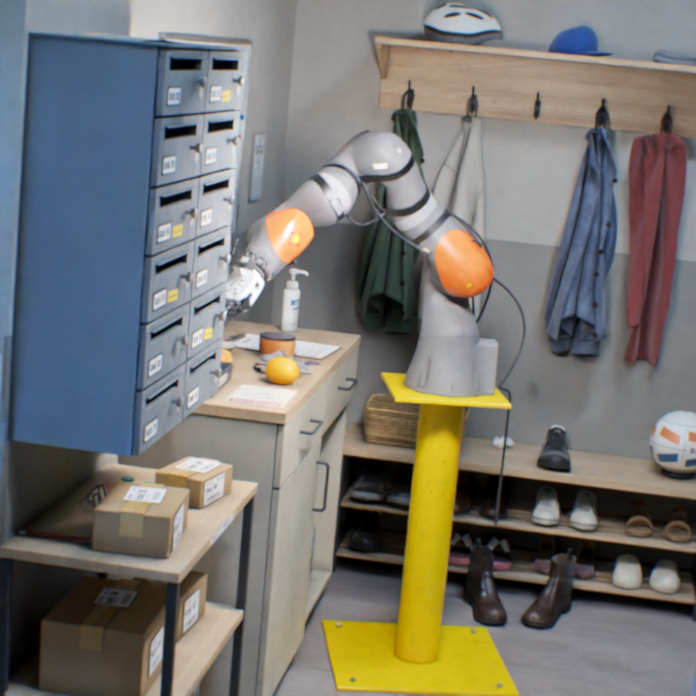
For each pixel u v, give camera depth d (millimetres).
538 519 5317
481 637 4916
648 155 5275
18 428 3145
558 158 5420
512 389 5584
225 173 3556
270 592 3949
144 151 3004
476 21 5190
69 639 3227
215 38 4347
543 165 5433
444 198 5351
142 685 3241
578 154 5406
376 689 4446
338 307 5640
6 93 3010
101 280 3063
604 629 5115
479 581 5182
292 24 5441
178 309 3288
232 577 3957
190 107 3189
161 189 3050
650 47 5305
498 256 5512
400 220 4360
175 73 3048
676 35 5283
